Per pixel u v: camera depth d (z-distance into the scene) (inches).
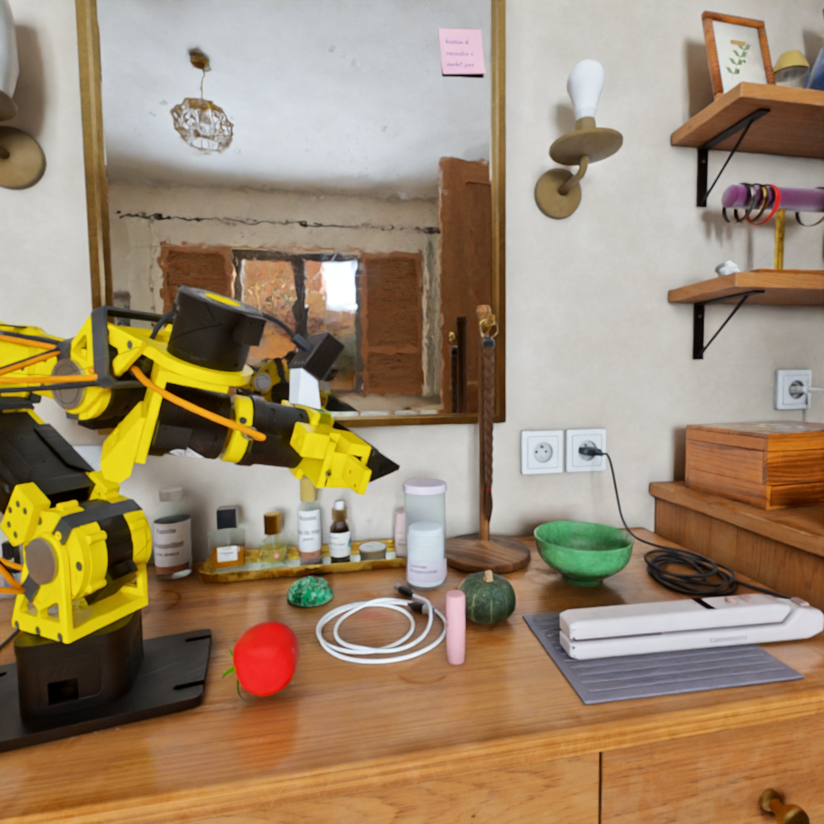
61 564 15.46
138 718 16.11
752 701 16.83
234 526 28.20
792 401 38.22
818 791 18.47
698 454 33.43
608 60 34.11
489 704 16.81
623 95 34.48
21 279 28.14
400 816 15.33
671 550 31.55
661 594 25.17
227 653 20.16
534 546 32.61
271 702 17.04
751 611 20.02
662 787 17.12
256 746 14.99
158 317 15.99
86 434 29.27
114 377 14.07
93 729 15.65
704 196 35.90
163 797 13.25
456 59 31.29
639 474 36.53
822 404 39.30
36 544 15.66
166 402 13.65
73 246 28.54
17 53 27.44
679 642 19.64
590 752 15.64
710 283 31.85
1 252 27.87
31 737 15.05
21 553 28.99
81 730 15.53
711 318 36.90
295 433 15.24
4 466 16.62
